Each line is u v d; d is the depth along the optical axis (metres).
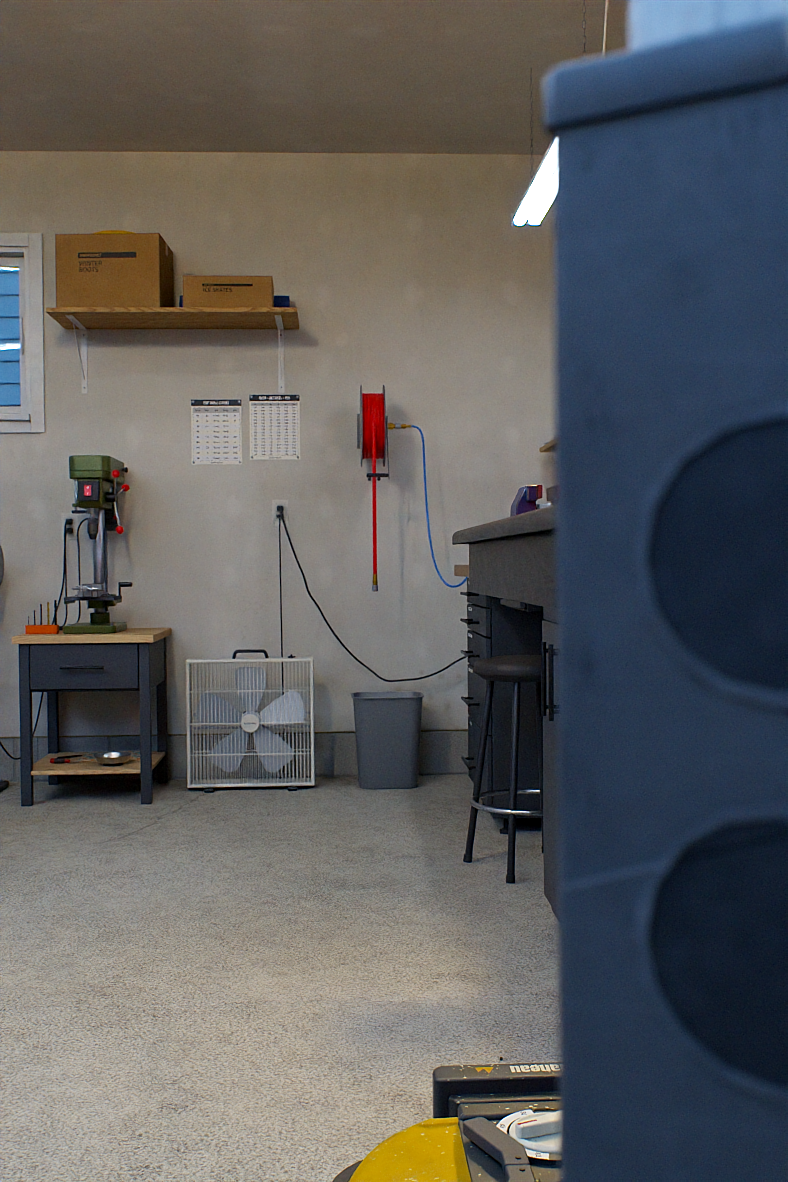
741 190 0.295
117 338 5.249
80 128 4.950
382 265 5.303
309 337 5.293
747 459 0.295
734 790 0.299
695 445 0.301
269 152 5.266
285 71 4.399
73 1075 2.220
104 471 4.865
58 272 4.912
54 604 4.862
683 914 0.306
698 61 0.297
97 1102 2.107
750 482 0.295
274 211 5.274
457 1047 2.336
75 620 5.264
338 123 4.926
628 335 0.310
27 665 4.722
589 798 0.318
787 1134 0.294
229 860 3.840
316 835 4.185
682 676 0.305
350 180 5.289
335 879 3.597
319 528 5.312
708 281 0.299
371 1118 2.039
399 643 5.340
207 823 4.395
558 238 0.320
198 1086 2.170
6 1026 2.460
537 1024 2.449
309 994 2.633
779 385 0.291
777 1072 0.295
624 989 0.315
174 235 5.253
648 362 0.308
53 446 5.244
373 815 4.511
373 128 4.987
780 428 0.291
